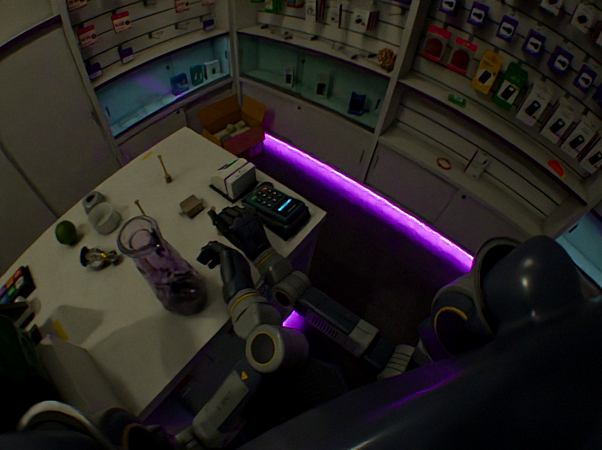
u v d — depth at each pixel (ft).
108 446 0.365
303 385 3.235
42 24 1.956
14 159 2.748
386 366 1.541
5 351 0.657
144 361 1.576
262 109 6.031
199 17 4.774
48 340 1.134
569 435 0.212
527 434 0.231
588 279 3.358
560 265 0.484
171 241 2.156
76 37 2.924
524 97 2.981
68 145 3.622
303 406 3.069
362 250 5.479
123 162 4.882
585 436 0.202
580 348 0.301
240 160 2.423
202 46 5.417
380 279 5.128
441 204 5.080
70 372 1.090
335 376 3.334
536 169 3.706
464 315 0.713
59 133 3.338
